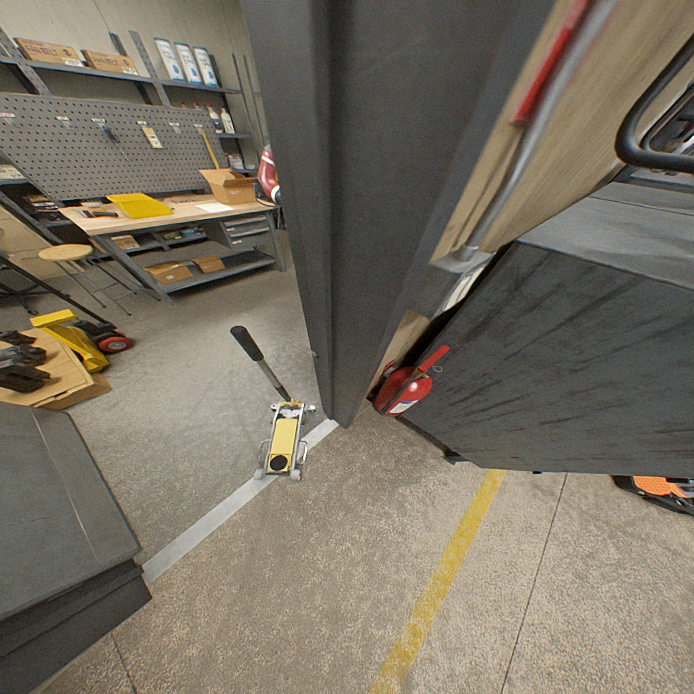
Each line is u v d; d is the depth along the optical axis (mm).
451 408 859
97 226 1450
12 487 825
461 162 159
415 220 196
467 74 122
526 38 117
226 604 907
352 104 164
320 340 522
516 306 425
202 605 901
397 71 137
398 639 879
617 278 310
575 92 223
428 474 1304
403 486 1251
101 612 752
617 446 510
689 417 378
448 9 111
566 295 362
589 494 1294
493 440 835
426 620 918
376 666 831
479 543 1103
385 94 149
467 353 595
